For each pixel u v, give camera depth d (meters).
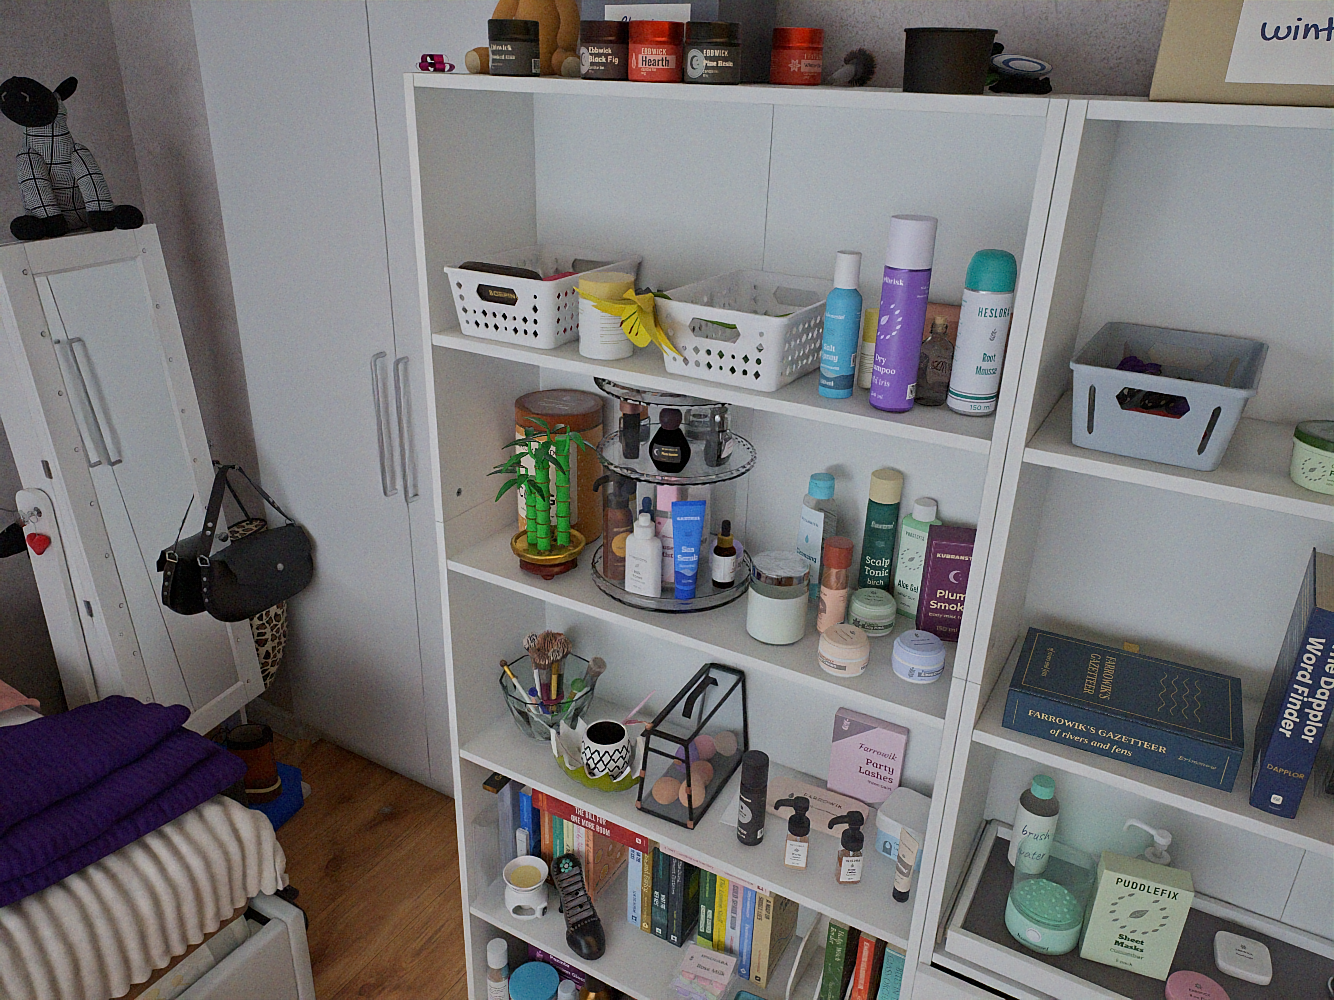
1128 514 1.243
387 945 2.232
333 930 2.266
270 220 2.191
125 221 1.985
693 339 1.197
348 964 2.183
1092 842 1.419
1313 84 0.830
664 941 1.747
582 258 1.508
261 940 1.856
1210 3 0.843
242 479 2.597
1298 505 0.923
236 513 2.661
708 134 1.351
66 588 2.076
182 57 2.190
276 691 2.854
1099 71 1.128
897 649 1.256
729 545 1.404
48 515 2.009
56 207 1.932
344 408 2.276
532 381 1.620
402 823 2.586
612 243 1.483
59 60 2.186
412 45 1.850
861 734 1.525
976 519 1.344
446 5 1.785
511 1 1.309
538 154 1.495
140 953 1.615
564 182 1.489
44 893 1.562
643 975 1.681
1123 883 1.212
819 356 1.270
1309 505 0.919
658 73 1.105
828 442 1.415
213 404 2.551
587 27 1.128
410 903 2.344
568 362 1.286
